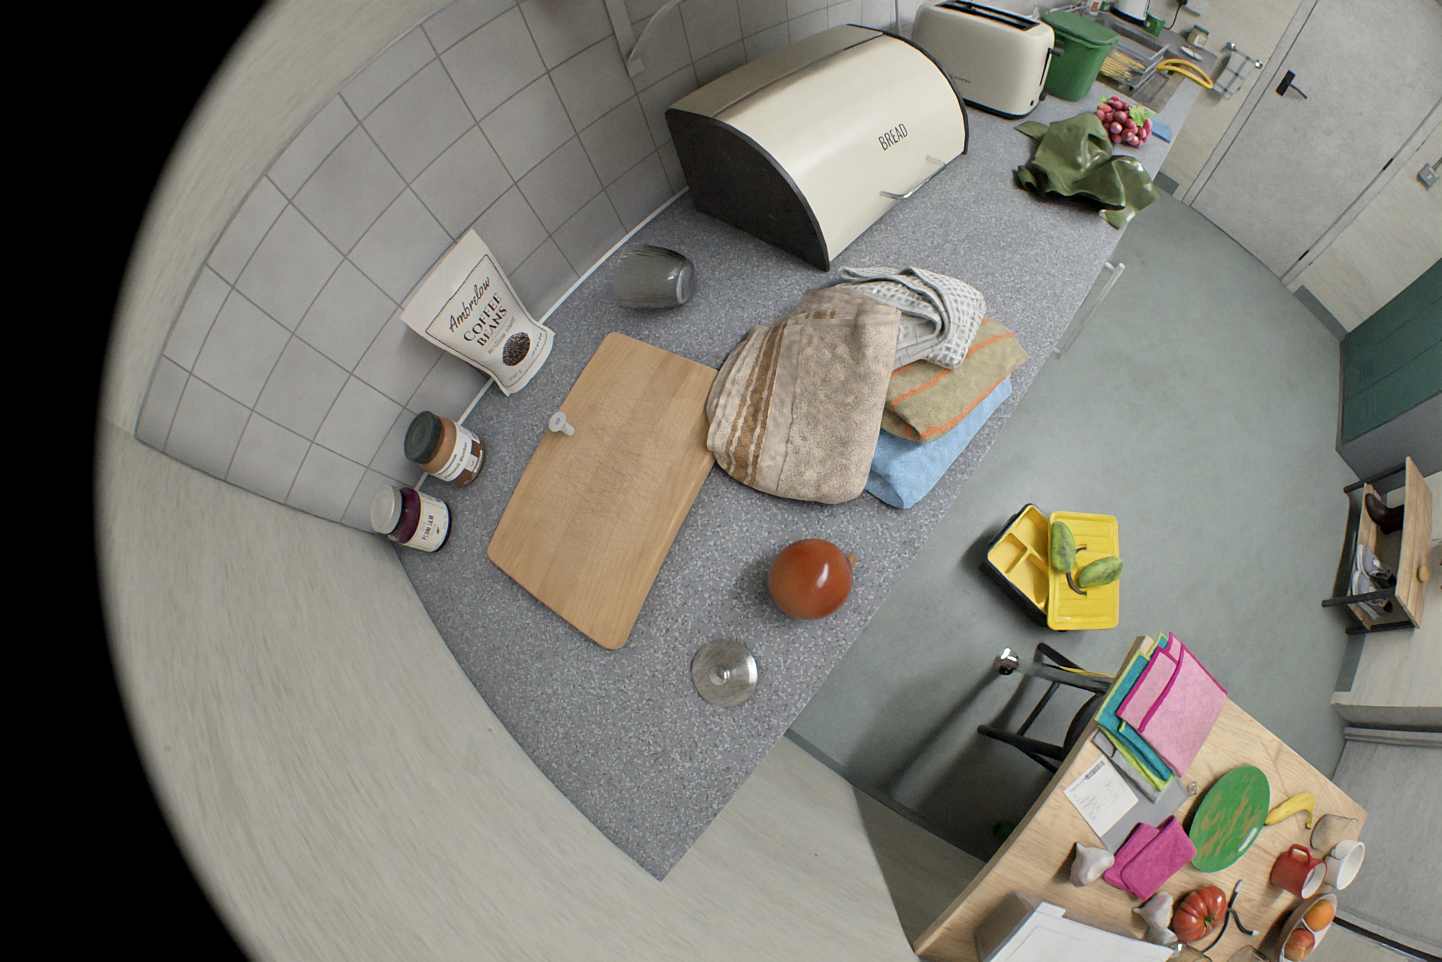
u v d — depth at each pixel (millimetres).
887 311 406
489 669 407
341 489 336
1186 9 980
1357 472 1474
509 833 265
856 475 433
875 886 620
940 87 521
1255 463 1485
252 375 164
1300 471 1483
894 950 449
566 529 436
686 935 298
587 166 437
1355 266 1345
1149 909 437
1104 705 561
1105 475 1453
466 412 495
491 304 395
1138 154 686
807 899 484
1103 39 560
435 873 162
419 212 279
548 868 264
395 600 376
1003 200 609
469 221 344
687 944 287
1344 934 424
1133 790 525
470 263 350
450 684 366
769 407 447
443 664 380
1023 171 612
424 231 298
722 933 331
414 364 379
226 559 131
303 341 217
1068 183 630
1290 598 1329
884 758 1203
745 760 399
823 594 380
